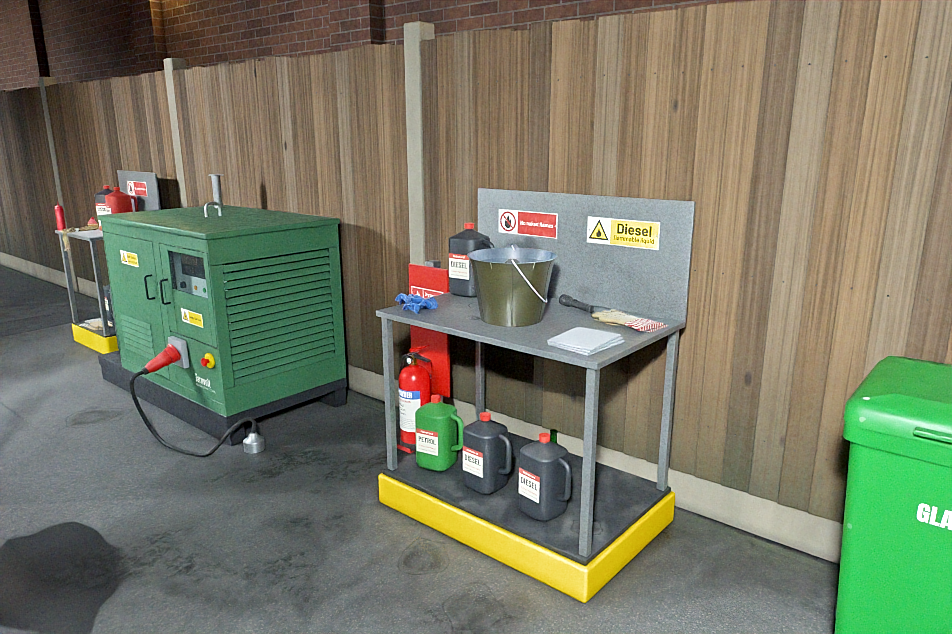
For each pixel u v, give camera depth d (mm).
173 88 4691
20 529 2662
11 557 2483
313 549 2529
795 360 2376
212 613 2192
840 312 2244
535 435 3234
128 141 5298
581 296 2739
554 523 2420
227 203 4551
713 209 2452
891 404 1571
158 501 2862
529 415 3210
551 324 2442
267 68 3965
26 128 6640
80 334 4986
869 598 1713
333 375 3781
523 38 2816
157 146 5006
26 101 6482
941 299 2059
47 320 5657
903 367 1797
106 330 4717
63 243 4909
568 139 2779
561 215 2722
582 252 2694
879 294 2159
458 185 3202
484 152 3069
